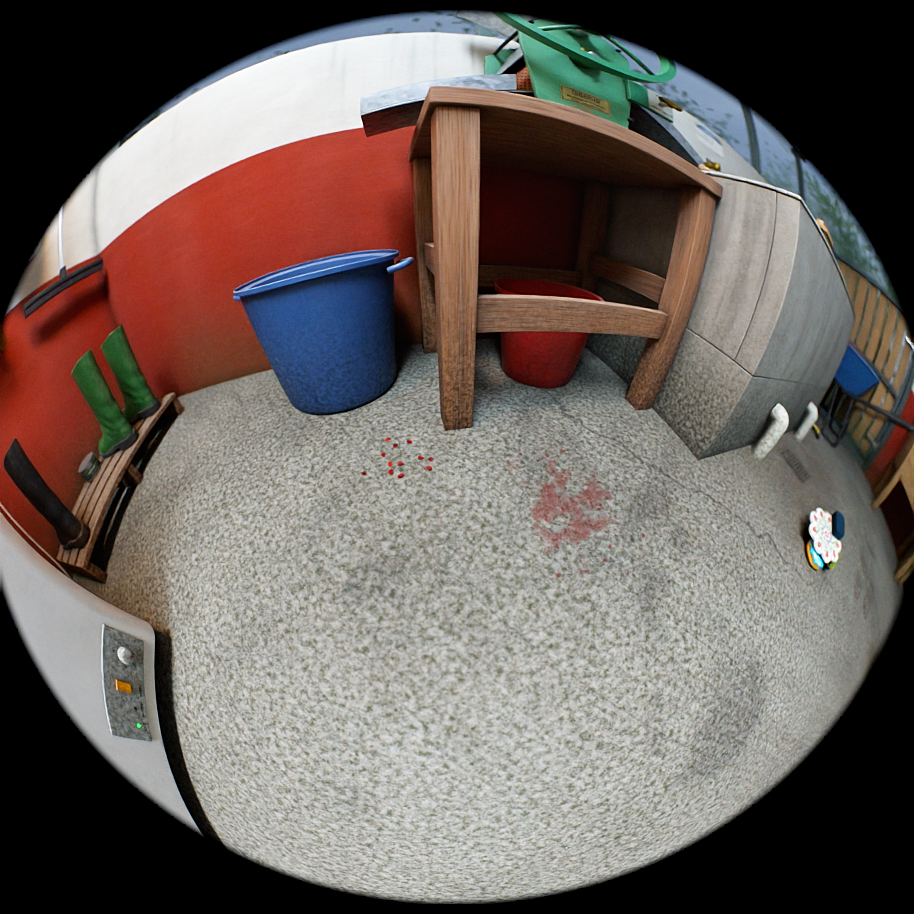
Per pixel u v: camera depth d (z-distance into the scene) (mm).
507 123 207
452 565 412
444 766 198
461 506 487
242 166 317
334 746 206
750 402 423
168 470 537
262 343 515
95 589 249
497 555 422
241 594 351
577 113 147
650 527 441
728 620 288
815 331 265
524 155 373
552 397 714
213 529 431
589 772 167
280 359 530
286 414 679
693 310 460
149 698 126
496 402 695
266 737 191
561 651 312
